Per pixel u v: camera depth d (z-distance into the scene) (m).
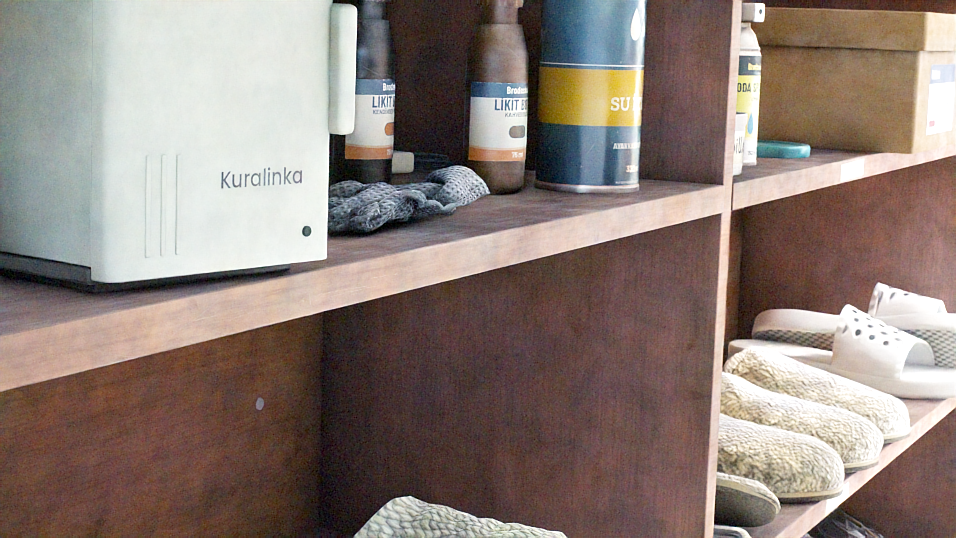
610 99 1.078
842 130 1.546
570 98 1.079
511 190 1.054
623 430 1.222
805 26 1.544
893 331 1.965
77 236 0.635
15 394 1.021
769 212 2.175
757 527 1.379
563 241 0.942
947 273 2.088
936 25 1.534
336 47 0.694
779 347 2.015
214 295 0.658
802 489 1.448
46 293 0.639
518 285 1.245
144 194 0.632
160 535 1.161
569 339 1.232
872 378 1.895
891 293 2.016
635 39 1.082
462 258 0.837
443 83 1.253
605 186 1.085
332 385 1.320
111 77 0.618
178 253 0.647
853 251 2.134
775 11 1.554
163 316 0.631
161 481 1.156
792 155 1.434
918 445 2.125
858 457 1.552
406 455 1.299
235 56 0.658
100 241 0.627
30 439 1.037
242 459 1.239
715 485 1.214
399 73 1.268
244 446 1.240
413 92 1.264
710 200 1.147
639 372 1.212
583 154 1.081
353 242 0.811
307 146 0.692
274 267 0.708
